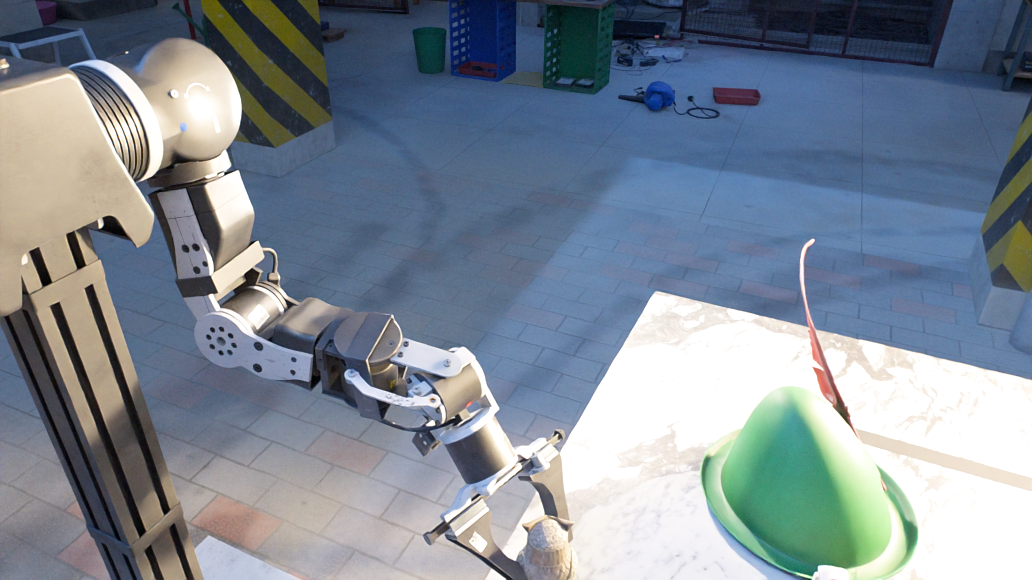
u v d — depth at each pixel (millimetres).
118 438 656
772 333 1164
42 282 567
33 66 510
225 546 1086
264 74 3224
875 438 958
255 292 735
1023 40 4539
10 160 490
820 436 795
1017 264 2285
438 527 668
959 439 958
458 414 695
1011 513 852
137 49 614
